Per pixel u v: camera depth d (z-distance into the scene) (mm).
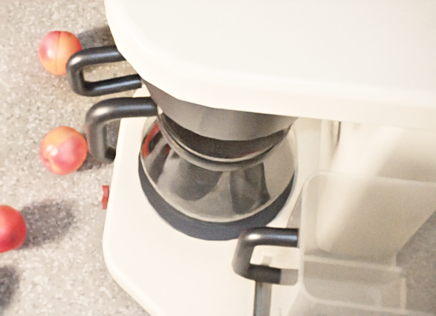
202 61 448
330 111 463
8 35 847
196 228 725
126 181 743
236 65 448
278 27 458
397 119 463
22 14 858
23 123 809
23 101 819
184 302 702
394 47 454
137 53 461
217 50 451
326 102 454
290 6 463
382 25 459
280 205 735
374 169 545
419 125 467
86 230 768
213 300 703
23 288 746
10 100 819
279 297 555
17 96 821
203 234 723
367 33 457
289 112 470
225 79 447
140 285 706
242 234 503
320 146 748
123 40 468
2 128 807
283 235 491
